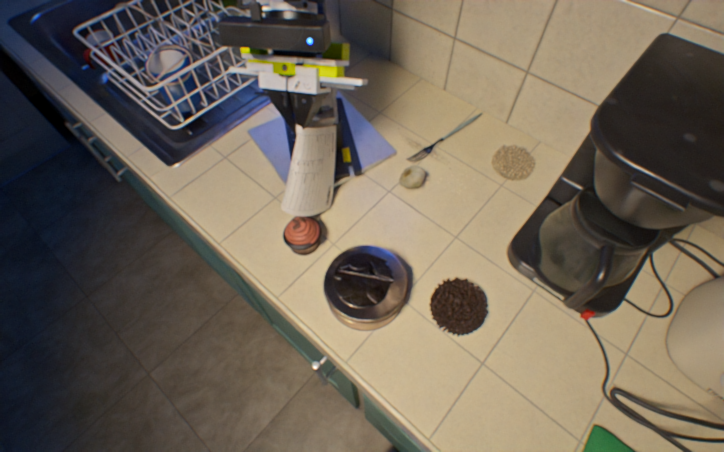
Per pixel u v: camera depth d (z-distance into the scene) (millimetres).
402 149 769
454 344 569
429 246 654
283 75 500
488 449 499
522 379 543
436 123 805
